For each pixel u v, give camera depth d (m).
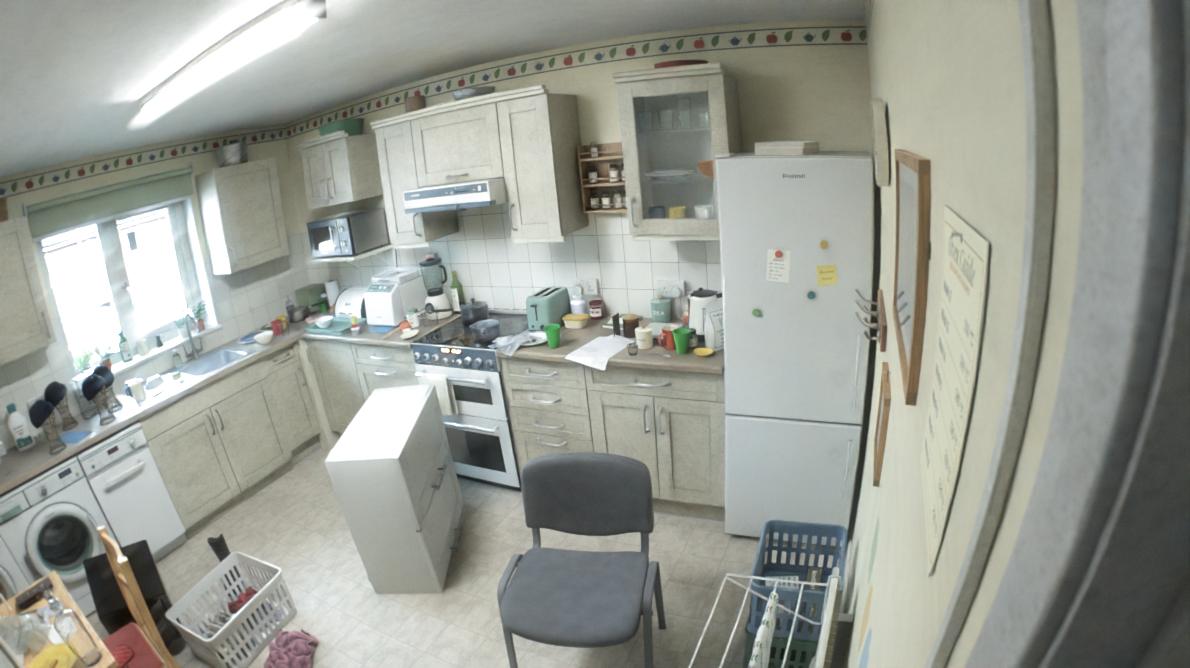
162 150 2.881
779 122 2.556
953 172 0.477
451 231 3.414
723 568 2.505
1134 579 0.134
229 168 3.143
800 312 2.188
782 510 2.518
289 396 3.549
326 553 2.731
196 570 2.497
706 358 2.543
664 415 2.670
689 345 2.666
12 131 1.299
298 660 1.934
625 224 3.043
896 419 1.031
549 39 2.567
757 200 2.107
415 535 2.341
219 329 3.478
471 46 2.465
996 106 0.298
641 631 2.184
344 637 2.152
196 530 2.822
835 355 2.187
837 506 2.399
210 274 3.375
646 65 2.701
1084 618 0.146
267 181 3.463
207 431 2.904
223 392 3.018
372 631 2.202
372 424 2.509
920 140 0.716
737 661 1.968
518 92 2.628
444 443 2.956
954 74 0.423
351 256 3.445
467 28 2.070
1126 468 0.131
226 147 3.170
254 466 3.242
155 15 0.961
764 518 2.570
